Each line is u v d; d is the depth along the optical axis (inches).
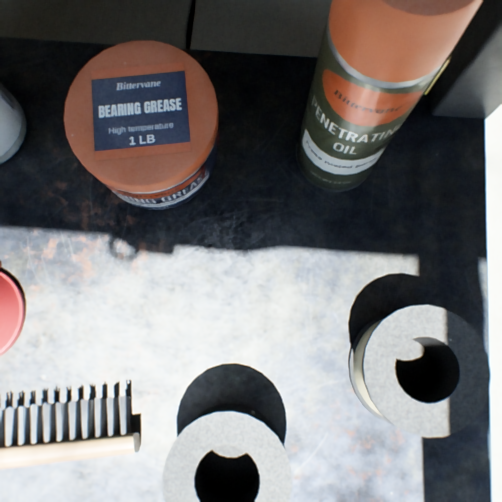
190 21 31.28
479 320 16.51
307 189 17.37
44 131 17.83
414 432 13.78
